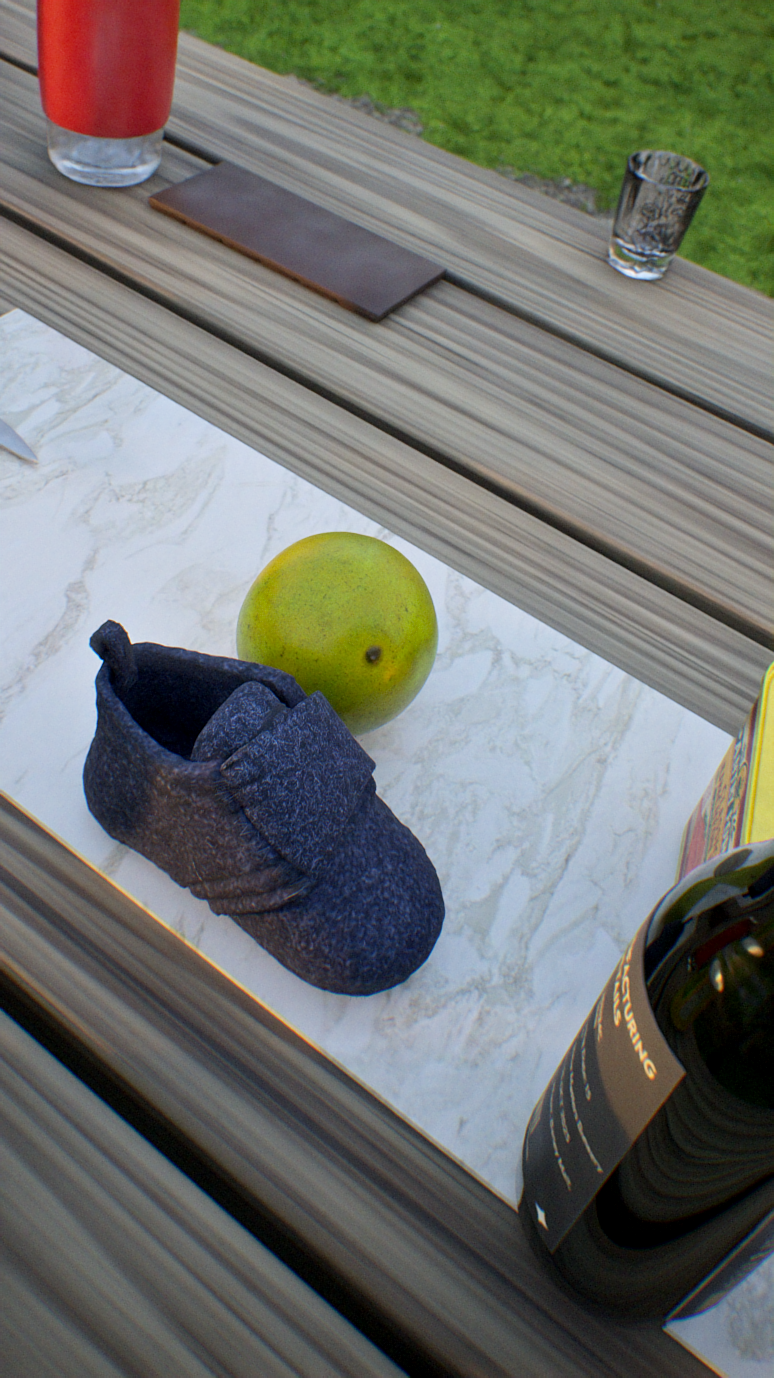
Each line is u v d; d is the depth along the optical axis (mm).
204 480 528
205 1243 312
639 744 455
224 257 674
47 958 362
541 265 721
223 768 342
